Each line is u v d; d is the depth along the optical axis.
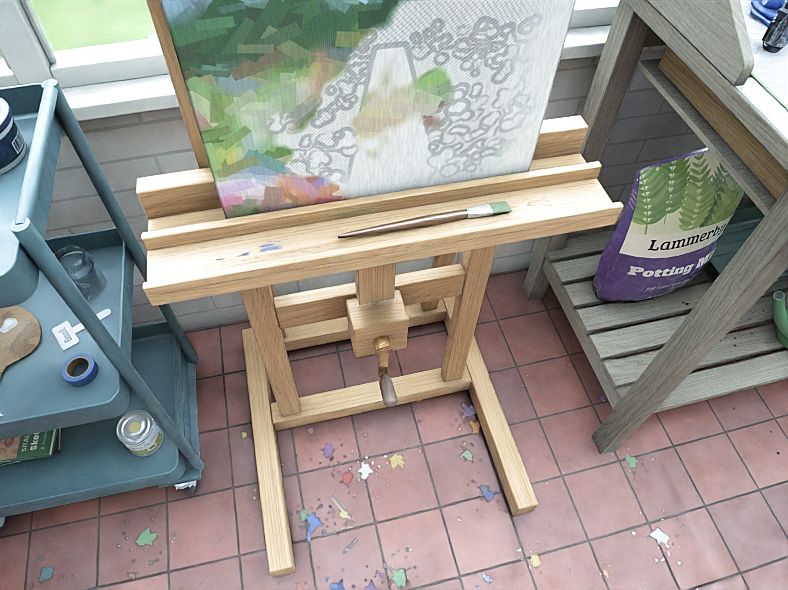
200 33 0.504
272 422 1.323
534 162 0.791
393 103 0.616
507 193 0.753
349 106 0.605
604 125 1.146
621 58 1.019
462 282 1.062
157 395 1.250
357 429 1.393
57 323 0.980
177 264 0.669
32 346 0.946
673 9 0.825
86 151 0.843
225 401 1.428
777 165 0.802
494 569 1.210
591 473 1.339
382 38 0.551
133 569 1.191
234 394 1.440
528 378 1.486
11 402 0.889
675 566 1.218
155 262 0.670
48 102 0.729
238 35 0.514
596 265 1.438
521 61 0.611
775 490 1.320
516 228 0.707
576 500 1.301
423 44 0.567
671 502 1.301
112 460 1.161
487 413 1.346
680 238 1.179
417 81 0.601
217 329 1.553
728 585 1.196
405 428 1.397
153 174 1.115
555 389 1.469
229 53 0.526
